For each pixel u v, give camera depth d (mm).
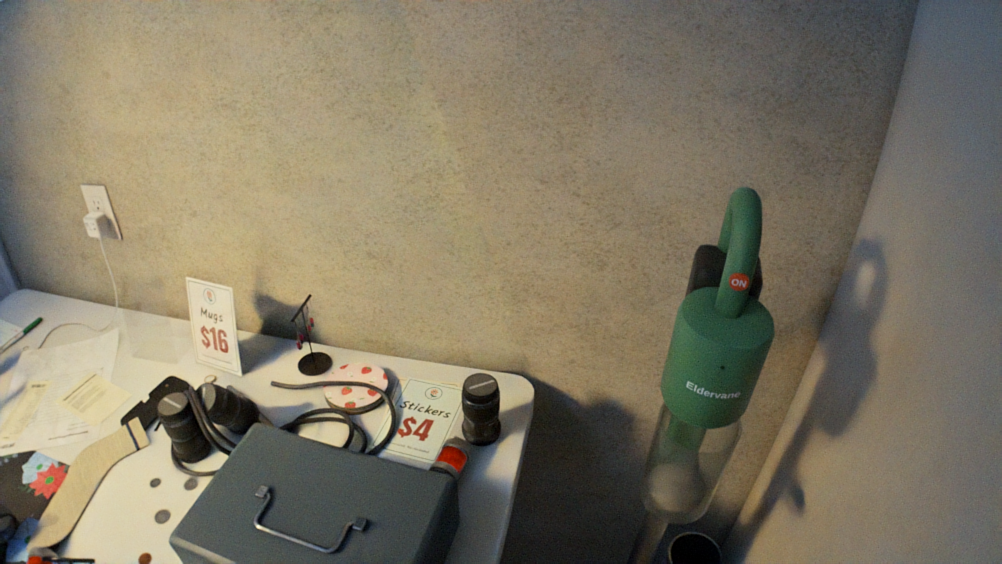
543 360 915
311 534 561
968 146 439
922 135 527
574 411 963
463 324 906
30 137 880
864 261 661
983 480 369
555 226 782
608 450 1001
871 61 573
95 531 627
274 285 944
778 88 619
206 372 897
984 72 409
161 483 704
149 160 854
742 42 601
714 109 651
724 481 993
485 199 780
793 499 784
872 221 645
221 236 910
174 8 702
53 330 973
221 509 578
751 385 516
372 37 684
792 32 580
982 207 416
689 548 1035
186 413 705
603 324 854
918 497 461
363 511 589
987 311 399
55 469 699
